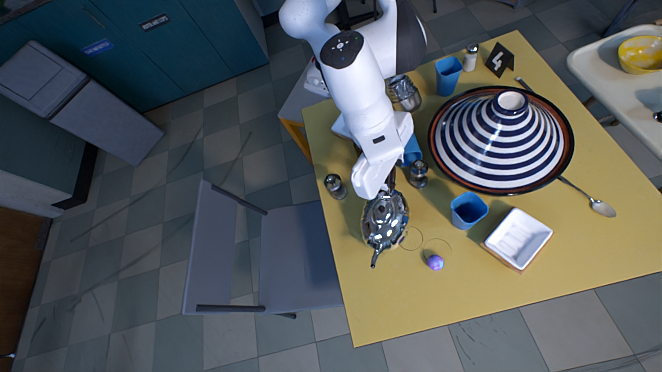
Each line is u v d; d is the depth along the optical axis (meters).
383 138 0.470
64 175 2.067
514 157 0.605
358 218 0.764
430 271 0.664
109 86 2.089
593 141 0.694
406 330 0.626
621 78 0.739
